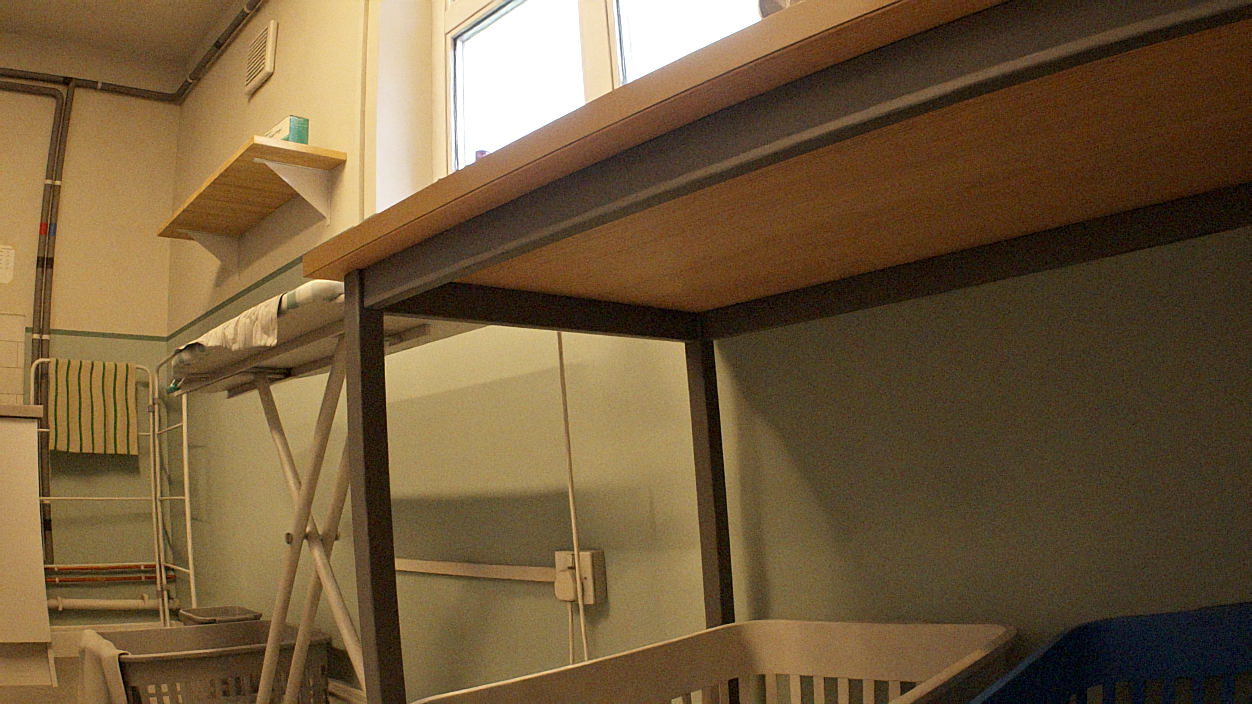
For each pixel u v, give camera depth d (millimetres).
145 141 3275
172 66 3393
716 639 1058
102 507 2939
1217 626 675
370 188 2038
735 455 1221
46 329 2850
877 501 1054
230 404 2646
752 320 1124
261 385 1680
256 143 1972
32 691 2091
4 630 2107
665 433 1319
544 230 638
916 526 1011
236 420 2600
